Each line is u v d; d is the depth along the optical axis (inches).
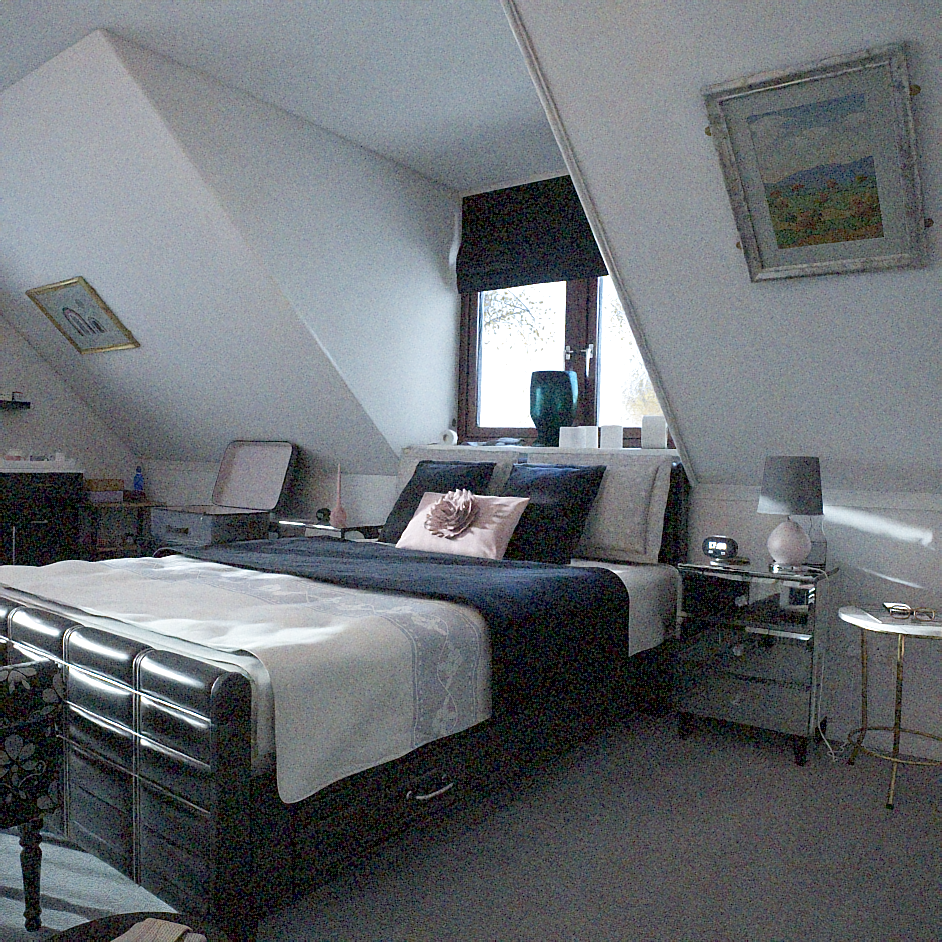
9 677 55.89
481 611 76.24
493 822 81.11
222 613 73.68
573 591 90.64
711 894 67.65
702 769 96.74
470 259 159.94
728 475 115.07
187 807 55.35
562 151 85.74
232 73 113.66
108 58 104.23
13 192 139.45
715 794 89.21
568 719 92.15
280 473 166.79
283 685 56.71
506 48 105.11
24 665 57.65
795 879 70.20
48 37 102.83
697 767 97.38
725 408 105.20
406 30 101.13
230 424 172.26
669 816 83.33
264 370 148.82
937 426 92.10
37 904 58.43
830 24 65.21
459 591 80.49
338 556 109.39
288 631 65.83
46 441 191.02
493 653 75.37
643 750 103.05
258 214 123.01
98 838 62.77
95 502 192.36
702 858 74.16
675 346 100.79
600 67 77.12
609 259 94.49
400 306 150.71
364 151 141.40
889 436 96.49
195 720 54.64
